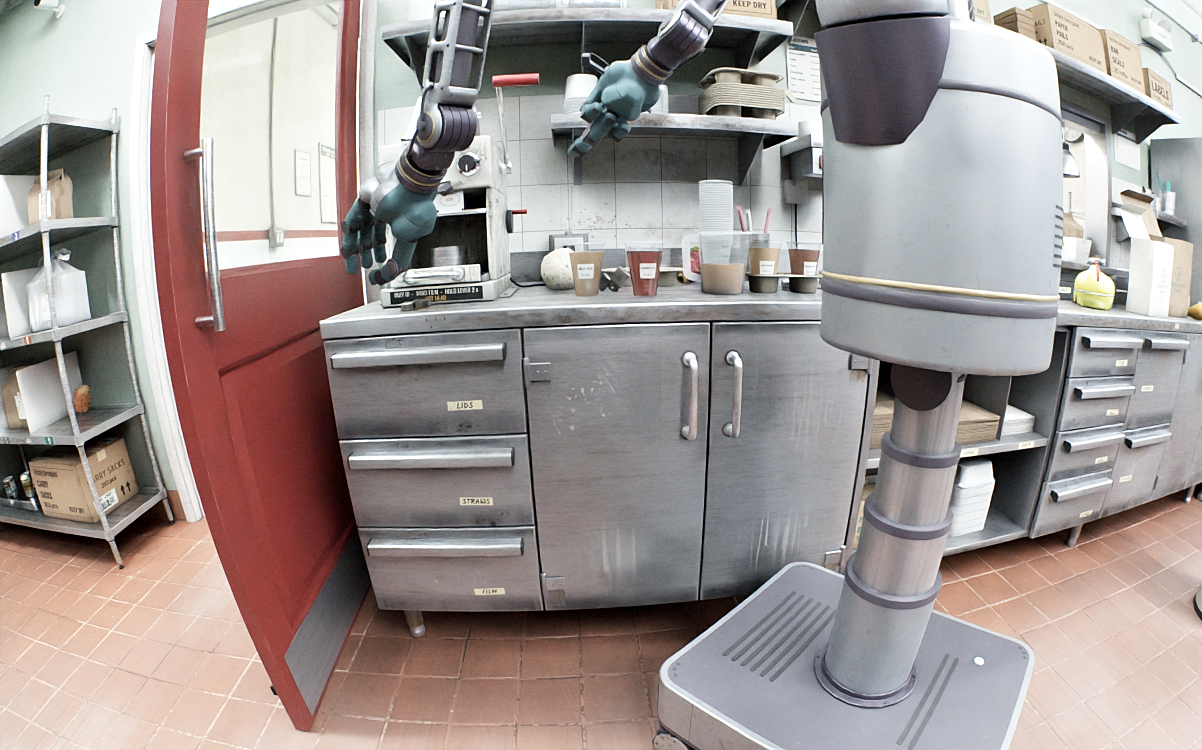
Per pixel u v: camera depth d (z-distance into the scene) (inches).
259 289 39.22
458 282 45.75
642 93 38.14
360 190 32.39
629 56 60.72
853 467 48.22
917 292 21.09
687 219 67.32
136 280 61.63
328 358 41.70
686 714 33.24
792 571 46.75
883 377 59.27
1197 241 58.90
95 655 39.85
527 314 41.98
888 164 20.64
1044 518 53.25
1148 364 48.84
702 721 32.12
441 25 47.79
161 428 68.47
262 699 41.21
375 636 53.11
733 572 50.30
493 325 42.04
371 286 66.00
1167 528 57.14
